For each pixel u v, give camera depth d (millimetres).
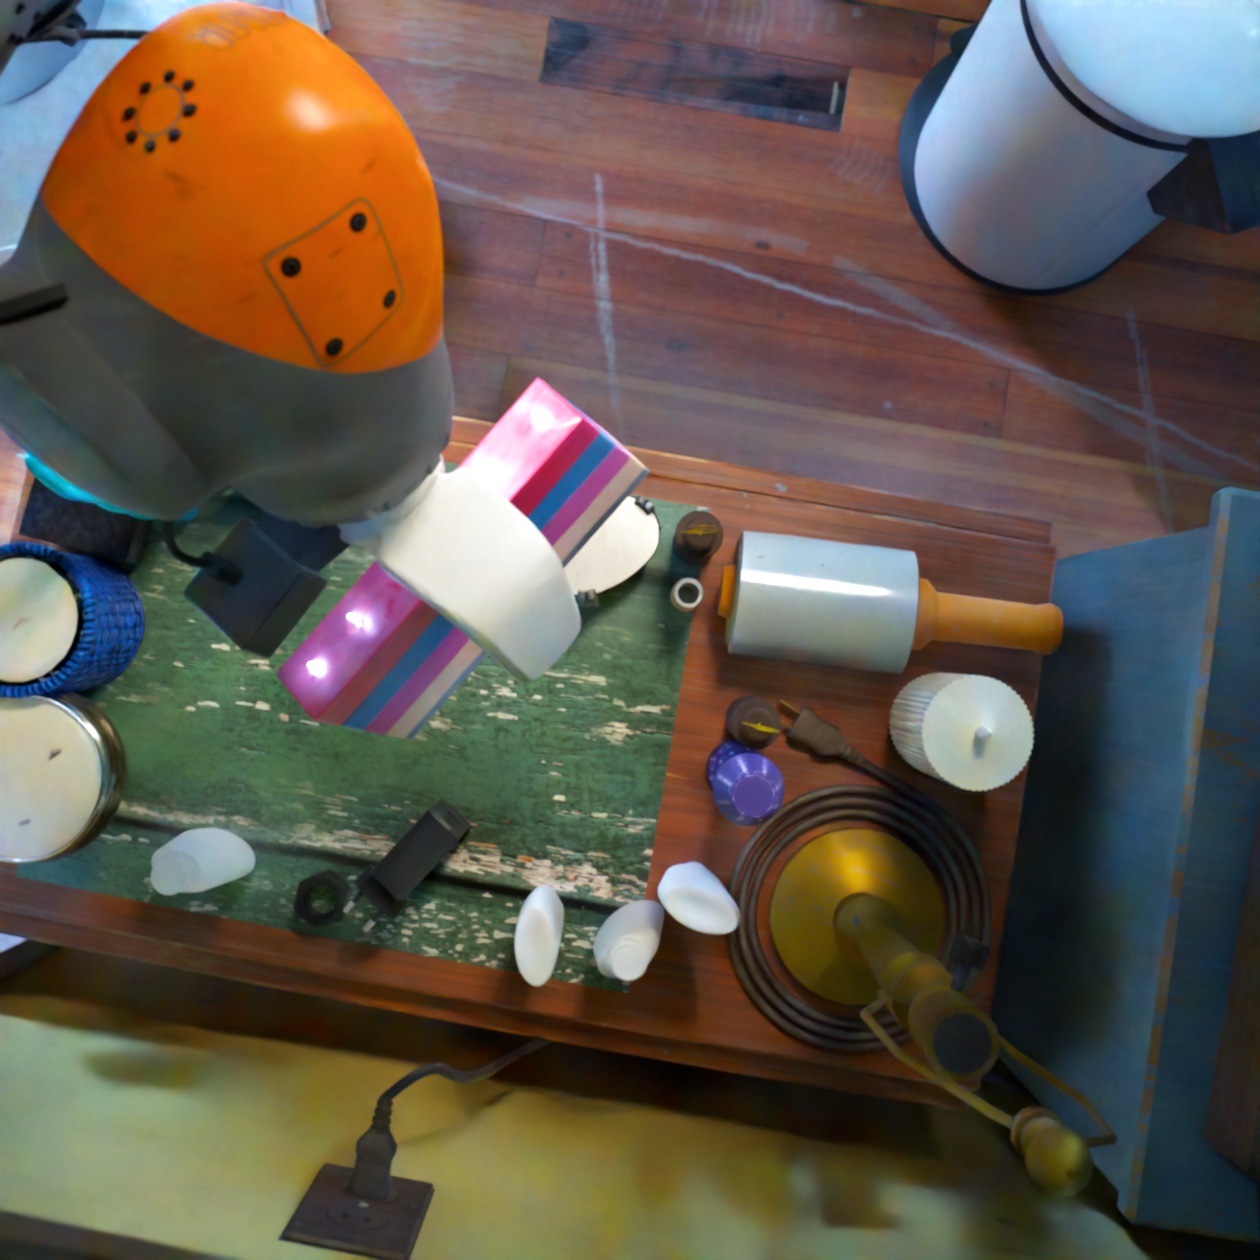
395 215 474
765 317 1900
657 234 1916
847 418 1881
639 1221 917
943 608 1050
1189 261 1909
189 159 444
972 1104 594
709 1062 1082
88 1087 976
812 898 1055
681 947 1073
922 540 1115
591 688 1099
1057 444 1876
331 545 637
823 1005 1066
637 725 1095
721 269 1910
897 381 1888
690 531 988
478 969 1071
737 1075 1291
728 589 1050
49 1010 1124
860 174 1927
